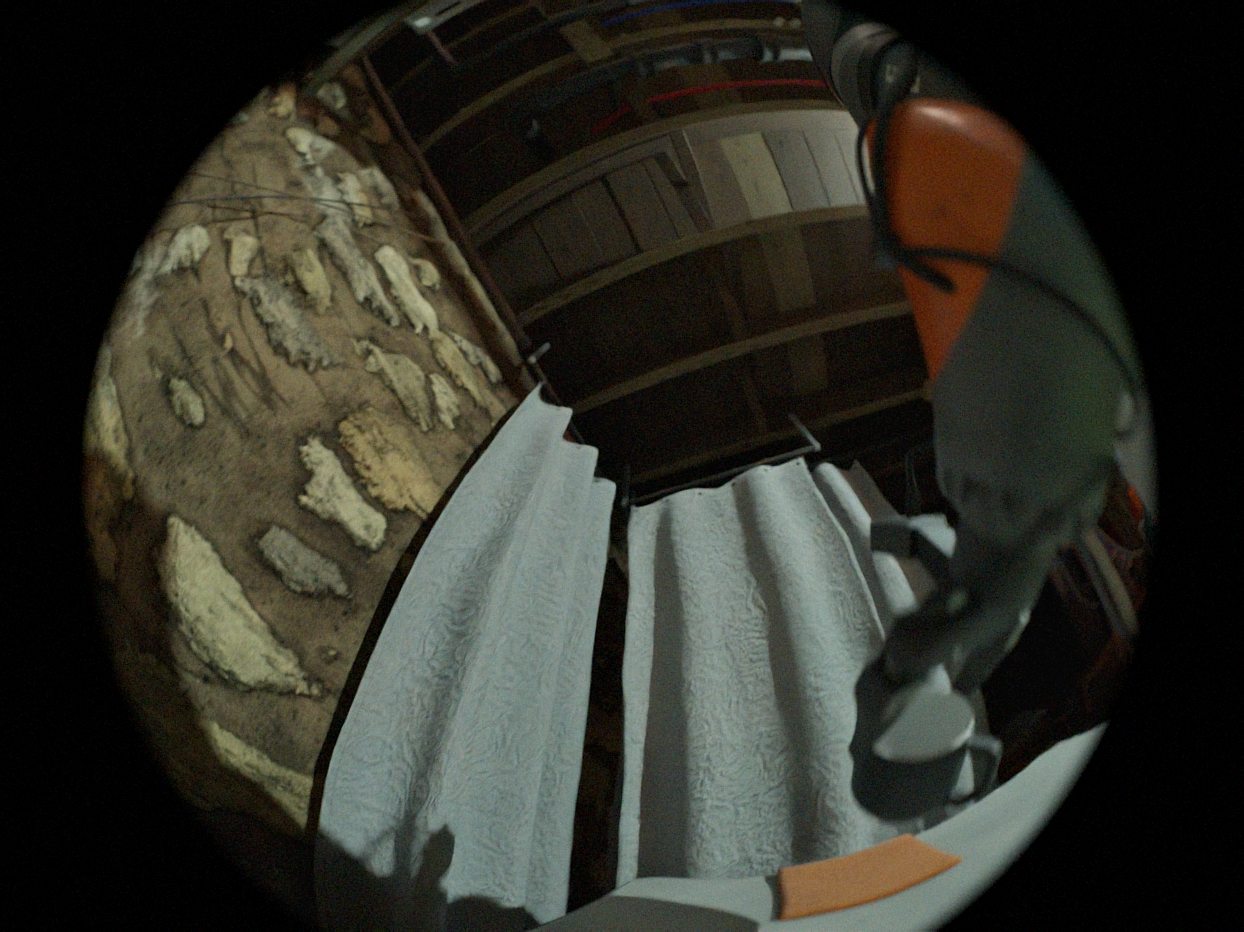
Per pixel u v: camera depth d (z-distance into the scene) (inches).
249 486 8.81
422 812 7.06
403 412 20.66
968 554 3.21
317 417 13.41
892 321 38.14
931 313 2.72
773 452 52.86
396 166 18.58
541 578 24.68
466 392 28.26
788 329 36.07
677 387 53.23
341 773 6.53
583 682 24.21
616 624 45.68
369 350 17.77
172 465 3.94
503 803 11.59
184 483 4.66
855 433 54.97
